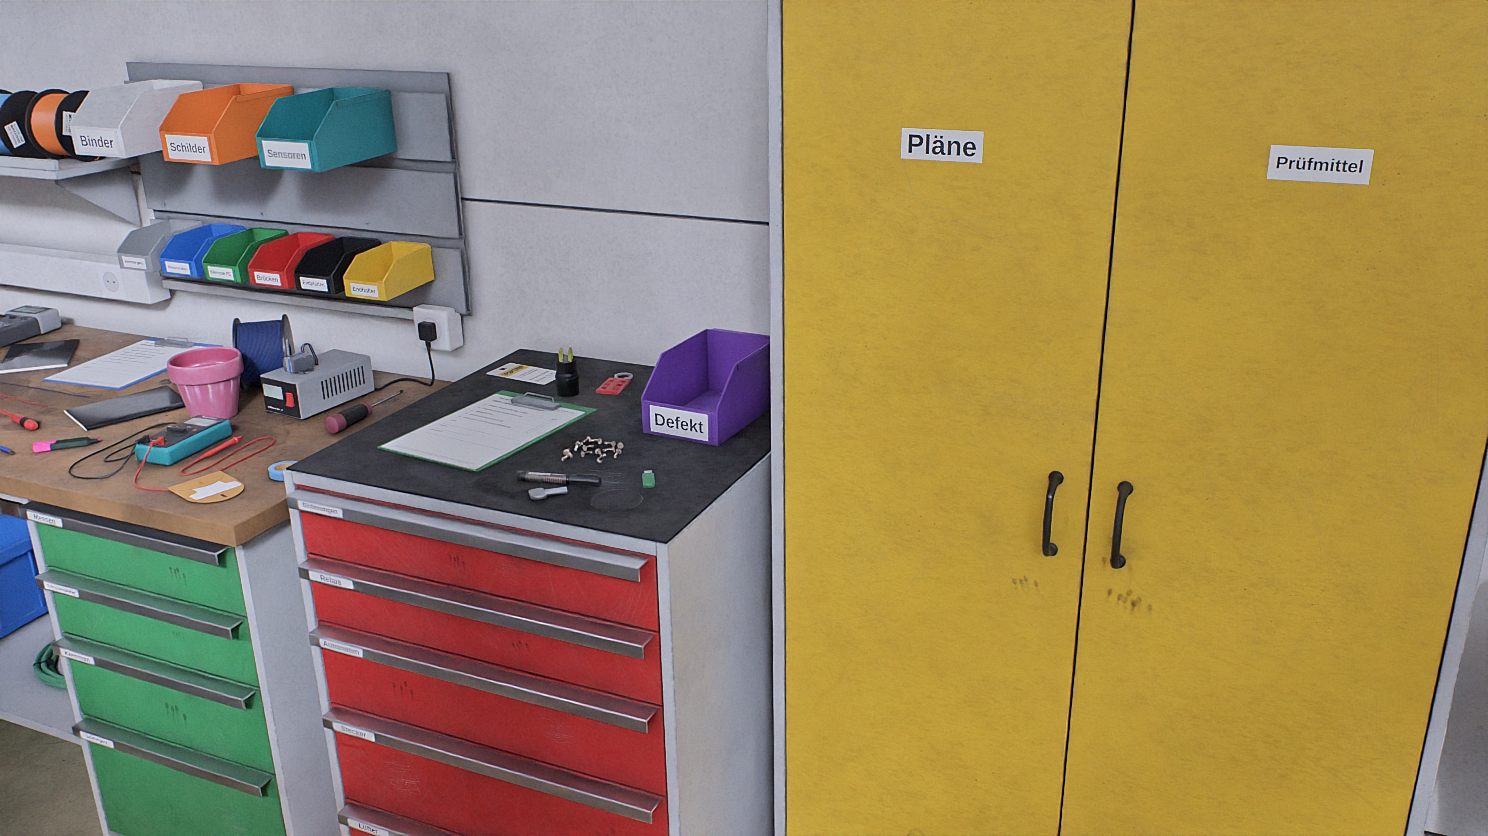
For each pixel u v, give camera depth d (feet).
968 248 5.565
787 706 6.840
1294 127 4.867
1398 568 5.260
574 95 8.122
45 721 9.289
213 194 9.559
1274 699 5.677
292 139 8.070
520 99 8.299
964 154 5.432
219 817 8.215
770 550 7.209
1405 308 4.918
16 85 10.214
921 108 5.443
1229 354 5.253
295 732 7.817
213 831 8.297
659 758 6.467
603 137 8.137
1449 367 4.924
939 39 5.314
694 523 6.215
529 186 8.497
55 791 9.575
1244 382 5.266
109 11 9.532
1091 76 5.112
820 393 6.113
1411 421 5.047
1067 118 5.206
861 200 5.697
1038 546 5.906
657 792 6.553
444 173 8.608
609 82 7.987
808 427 6.204
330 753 7.557
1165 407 5.439
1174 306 5.281
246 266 9.044
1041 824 6.417
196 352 8.627
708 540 6.397
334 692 7.362
